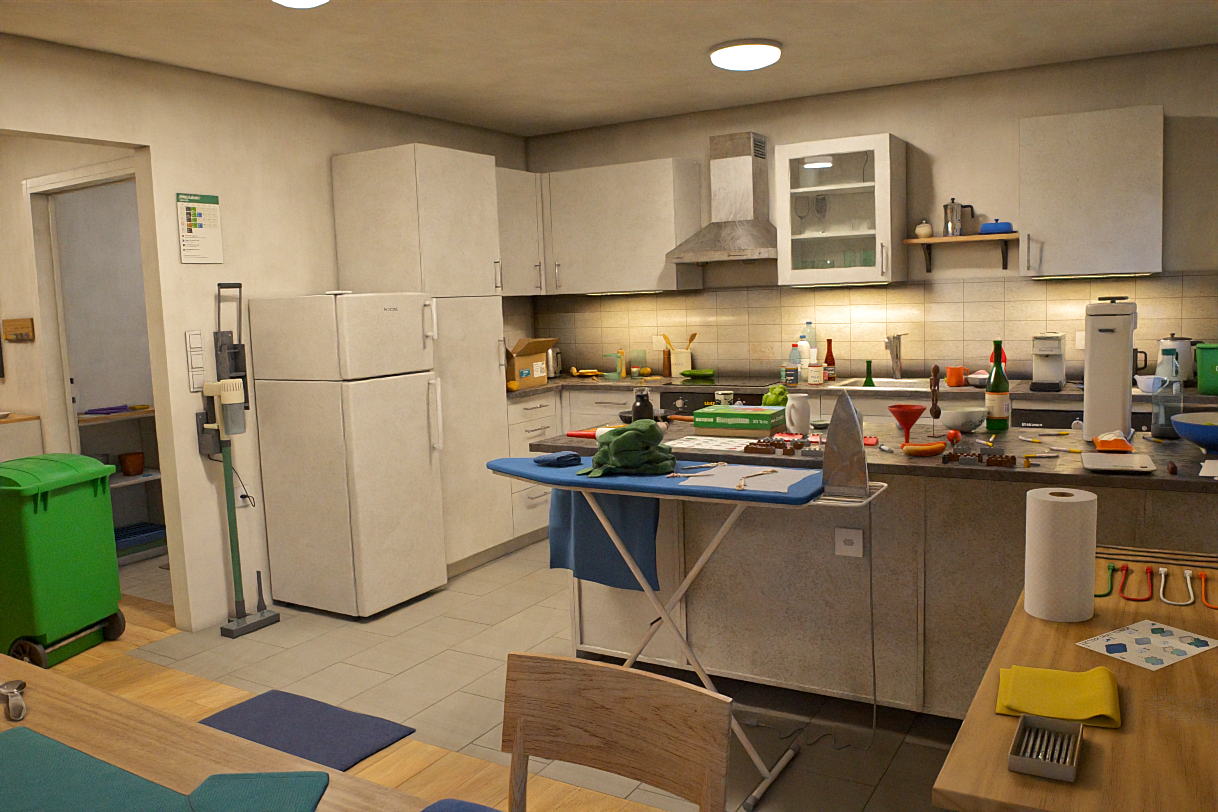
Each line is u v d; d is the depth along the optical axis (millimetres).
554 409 5417
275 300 4137
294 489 4214
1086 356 2797
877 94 4916
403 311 4227
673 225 5228
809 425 3171
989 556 2678
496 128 5724
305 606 4378
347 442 4002
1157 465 2425
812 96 5095
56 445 4731
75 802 1207
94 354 5375
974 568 2704
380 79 4341
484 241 4826
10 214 4714
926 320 4913
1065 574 1708
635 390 3129
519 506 5144
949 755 1248
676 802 2560
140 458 5377
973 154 4707
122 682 3519
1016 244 4653
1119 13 3621
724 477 2608
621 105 5179
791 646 3029
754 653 3100
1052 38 3990
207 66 3945
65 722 1464
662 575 3248
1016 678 1452
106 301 5429
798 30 3783
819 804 2516
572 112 5323
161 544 5364
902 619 2831
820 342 5223
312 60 3943
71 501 3694
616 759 1438
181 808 1190
